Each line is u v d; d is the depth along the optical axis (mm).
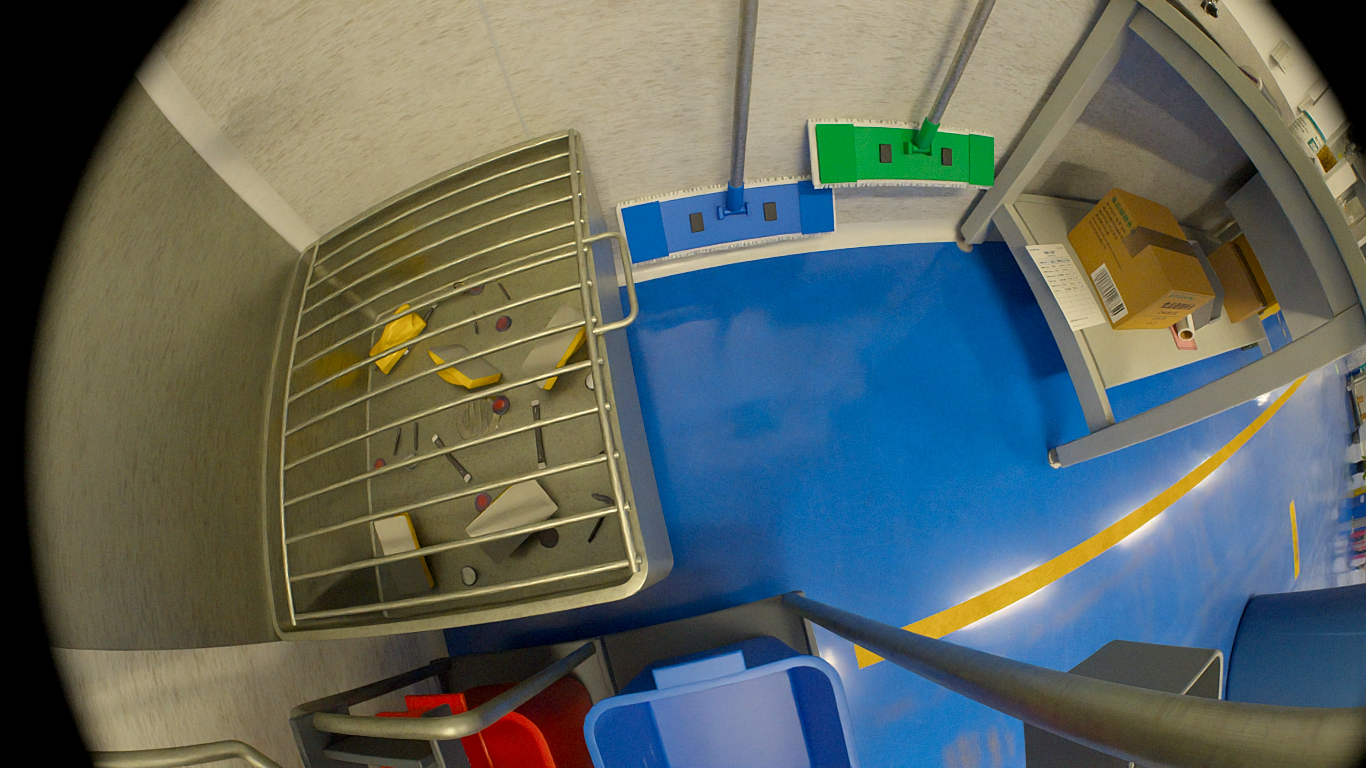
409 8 214
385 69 277
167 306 178
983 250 969
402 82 309
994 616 769
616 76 440
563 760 401
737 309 890
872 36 421
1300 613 453
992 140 616
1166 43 185
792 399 851
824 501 810
